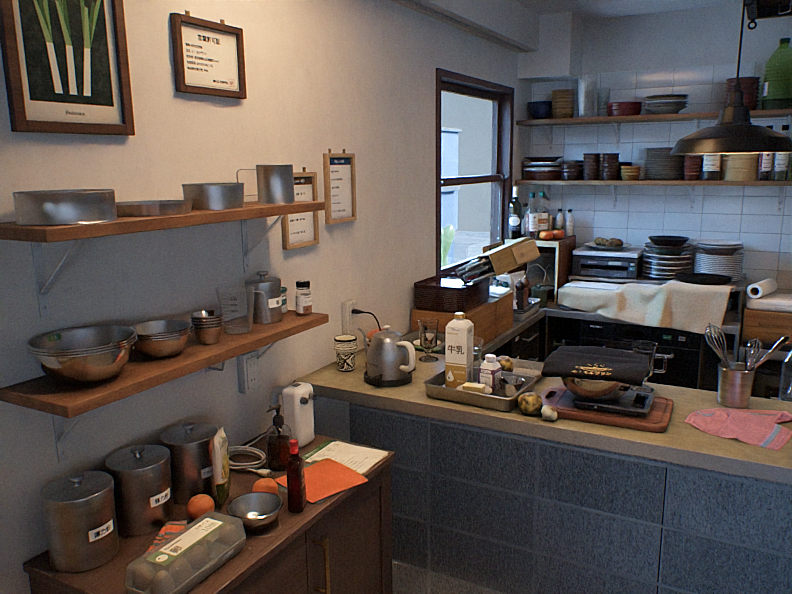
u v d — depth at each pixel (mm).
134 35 1568
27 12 1334
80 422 1532
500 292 3180
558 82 4044
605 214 4056
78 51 1438
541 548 2278
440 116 3008
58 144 1425
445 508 2435
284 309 2003
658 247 3698
